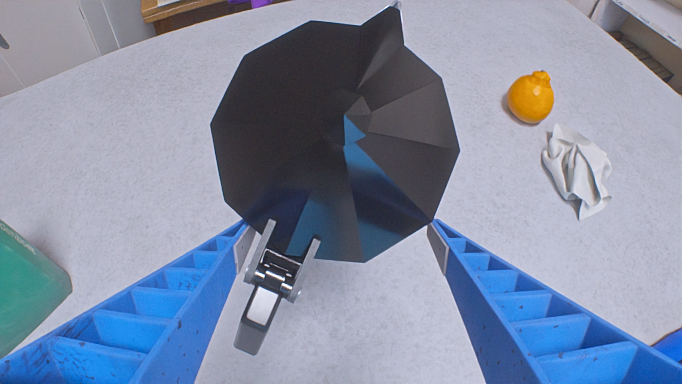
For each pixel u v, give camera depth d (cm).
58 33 89.3
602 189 43.6
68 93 53.7
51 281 31.9
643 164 49.2
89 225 40.2
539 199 44.6
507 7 72.9
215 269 11.9
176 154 46.6
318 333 35.1
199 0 77.6
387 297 37.3
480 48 62.3
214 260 13.2
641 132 53.4
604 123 53.8
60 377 7.5
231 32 62.3
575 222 42.9
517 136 50.6
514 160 48.0
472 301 11.1
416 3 70.2
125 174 44.6
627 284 38.0
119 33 106.2
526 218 43.0
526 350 7.6
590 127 52.9
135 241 39.5
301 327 35.3
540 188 45.6
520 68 59.9
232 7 89.0
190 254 13.0
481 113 52.7
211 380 31.9
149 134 48.5
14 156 45.9
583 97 57.0
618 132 52.8
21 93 54.2
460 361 33.7
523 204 44.1
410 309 36.7
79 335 8.2
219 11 88.3
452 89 55.4
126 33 110.7
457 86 55.8
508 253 40.4
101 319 8.7
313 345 34.4
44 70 100.1
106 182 43.8
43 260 31.2
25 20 84.2
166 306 10.3
